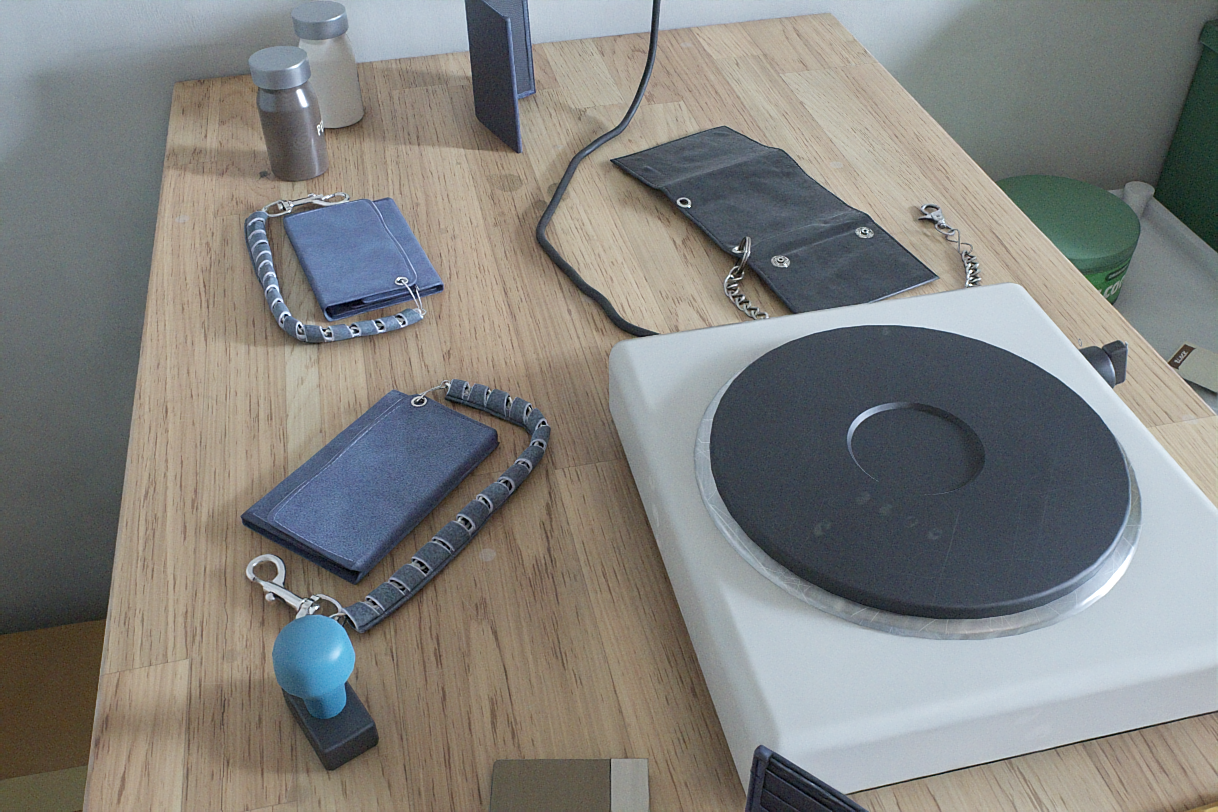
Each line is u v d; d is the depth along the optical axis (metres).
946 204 0.787
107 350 1.102
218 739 0.476
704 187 0.788
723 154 0.830
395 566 0.546
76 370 1.108
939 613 0.442
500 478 0.571
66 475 1.187
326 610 0.526
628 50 0.982
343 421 0.625
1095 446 0.506
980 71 1.123
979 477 0.492
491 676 0.498
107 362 1.110
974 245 0.749
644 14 1.007
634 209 0.787
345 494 0.565
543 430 0.597
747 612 0.452
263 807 0.452
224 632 0.518
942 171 0.821
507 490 0.569
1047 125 1.183
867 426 0.520
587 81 0.938
